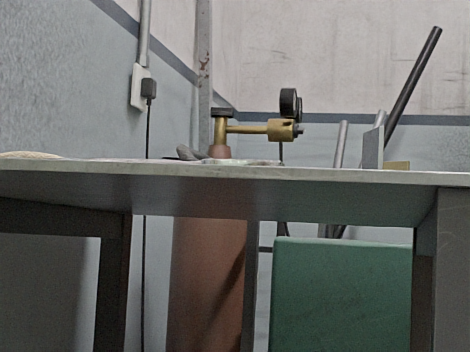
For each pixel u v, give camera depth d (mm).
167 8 1733
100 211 1175
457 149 2368
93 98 1335
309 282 1374
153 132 1664
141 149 1591
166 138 1757
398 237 2375
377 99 2434
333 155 2443
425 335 1152
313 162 2453
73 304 1281
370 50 2455
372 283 1351
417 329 1155
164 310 1785
